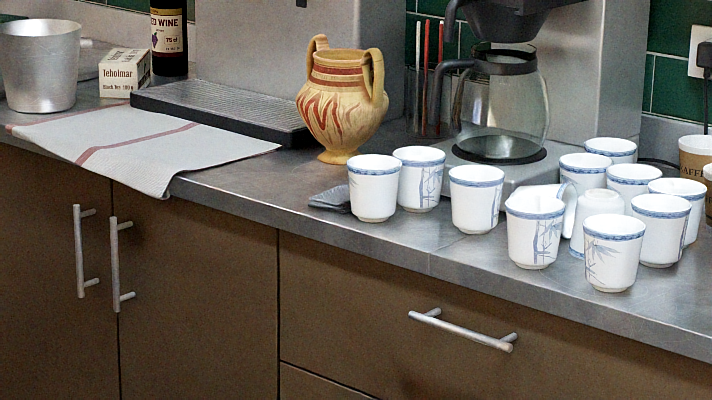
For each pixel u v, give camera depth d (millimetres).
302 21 2553
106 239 2440
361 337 2084
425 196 2082
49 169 2503
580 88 2207
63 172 2478
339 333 2113
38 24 2702
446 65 2120
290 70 2601
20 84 2595
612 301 1781
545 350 1863
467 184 1975
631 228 1826
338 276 2087
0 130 2555
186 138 2463
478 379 1952
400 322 2025
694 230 1952
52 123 2544
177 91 2661
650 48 2327
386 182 2026
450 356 1977
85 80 2875
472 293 1924
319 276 2113
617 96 2233
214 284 2277
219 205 2207
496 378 1930
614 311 1762
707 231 2037
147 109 2626
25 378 2711
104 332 2506
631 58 2240
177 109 2571
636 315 1742
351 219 2070
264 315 2215
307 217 2084
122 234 2407
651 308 1761
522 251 1867
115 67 2712
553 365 1860
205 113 2523
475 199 1981
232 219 2213
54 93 2610
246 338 2256
